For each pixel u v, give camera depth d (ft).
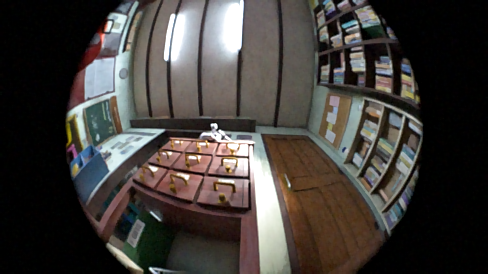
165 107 6.522
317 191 2.260
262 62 5.429
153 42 4.343
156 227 0.773
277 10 3.762
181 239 1.112
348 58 2.072
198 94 6.008
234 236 1.106
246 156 1.593
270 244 1.213
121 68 3.641
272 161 3.605
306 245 1.024
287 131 6.247
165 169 1.154
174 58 5.161
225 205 0.837
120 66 3.449
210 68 5.590
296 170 3.109
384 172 0.998
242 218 0.759
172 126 5.876
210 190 0.981
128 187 0.721
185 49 4.973
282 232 1.420
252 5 3.682
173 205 0.779
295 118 6.734
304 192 2.308
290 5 3.398
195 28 4.373
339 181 2.369
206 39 4.793
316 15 2.436
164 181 0.971
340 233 0.964
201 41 4.700
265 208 1.988
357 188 1.864
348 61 2.123
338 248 0.648
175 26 4.077
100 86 2.073
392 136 0.997
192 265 0.675
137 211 3.999
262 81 5.890
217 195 0.934
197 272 0.564
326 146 4.543
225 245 1.194
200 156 1.505
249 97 6.293
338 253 0.536
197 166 1.304
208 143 1.879
